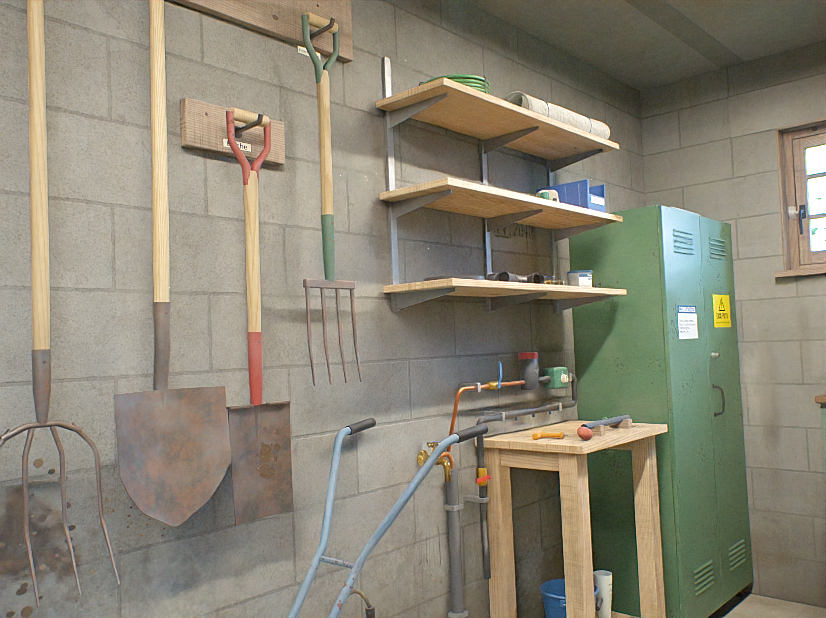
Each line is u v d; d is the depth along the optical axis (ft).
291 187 6.945
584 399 10.537
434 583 8.099
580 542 7.931
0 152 5.068
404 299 7.773
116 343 5.587
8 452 4.987
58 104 5.380
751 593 11.585
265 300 6.639
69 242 5.374
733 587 10.867
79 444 5.337
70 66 5.463
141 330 5.742
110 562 5.454
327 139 6.877
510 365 9.446
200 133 6.137
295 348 6.860
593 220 9.674
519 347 9.625
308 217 7.078
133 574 5.577
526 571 9.422
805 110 11.134
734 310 11.666
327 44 7.277
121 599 5.498
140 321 5.741
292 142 6.989
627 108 12.485
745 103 11.709
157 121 5.560
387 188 7.906
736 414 11.436
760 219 11.543
